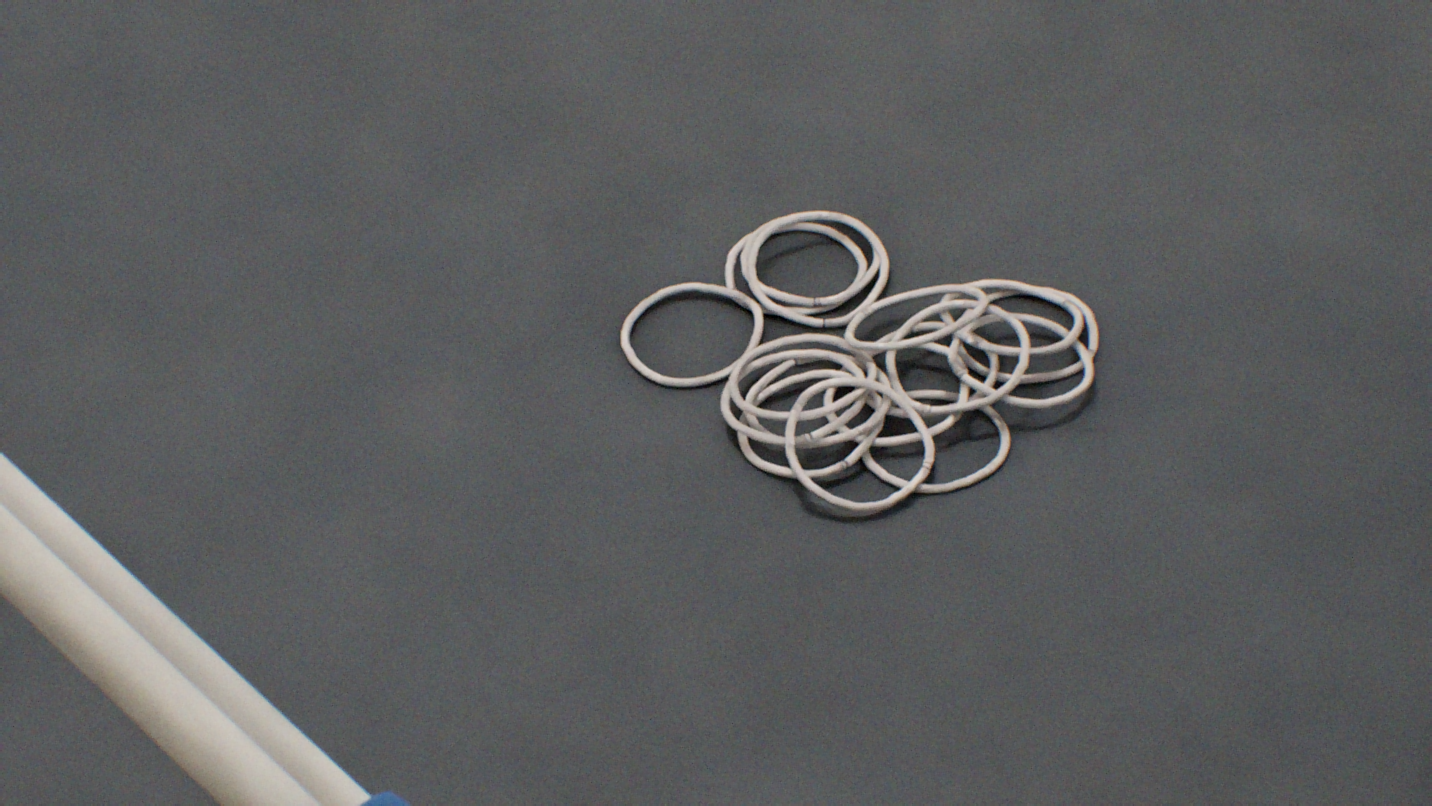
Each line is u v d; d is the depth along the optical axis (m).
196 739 0.594
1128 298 2.044
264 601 1.931
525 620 1.911
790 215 2.093
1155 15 2.204
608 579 1.927
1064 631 1.884
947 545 1.928
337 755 1.858
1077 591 1.902
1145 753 1.828
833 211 2.105
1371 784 1.806
